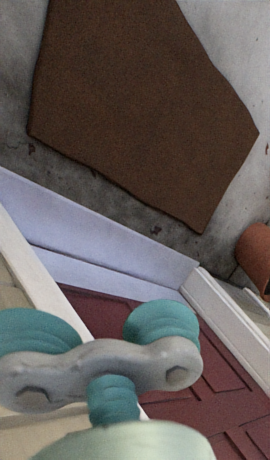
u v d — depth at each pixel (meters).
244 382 1.349
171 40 0.791
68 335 0.104
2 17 0.610
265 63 0.985
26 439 0.373
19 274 0.562
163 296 1.398
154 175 1.043
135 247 1.229
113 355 0.092
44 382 0.090
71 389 0.096
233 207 1.387
